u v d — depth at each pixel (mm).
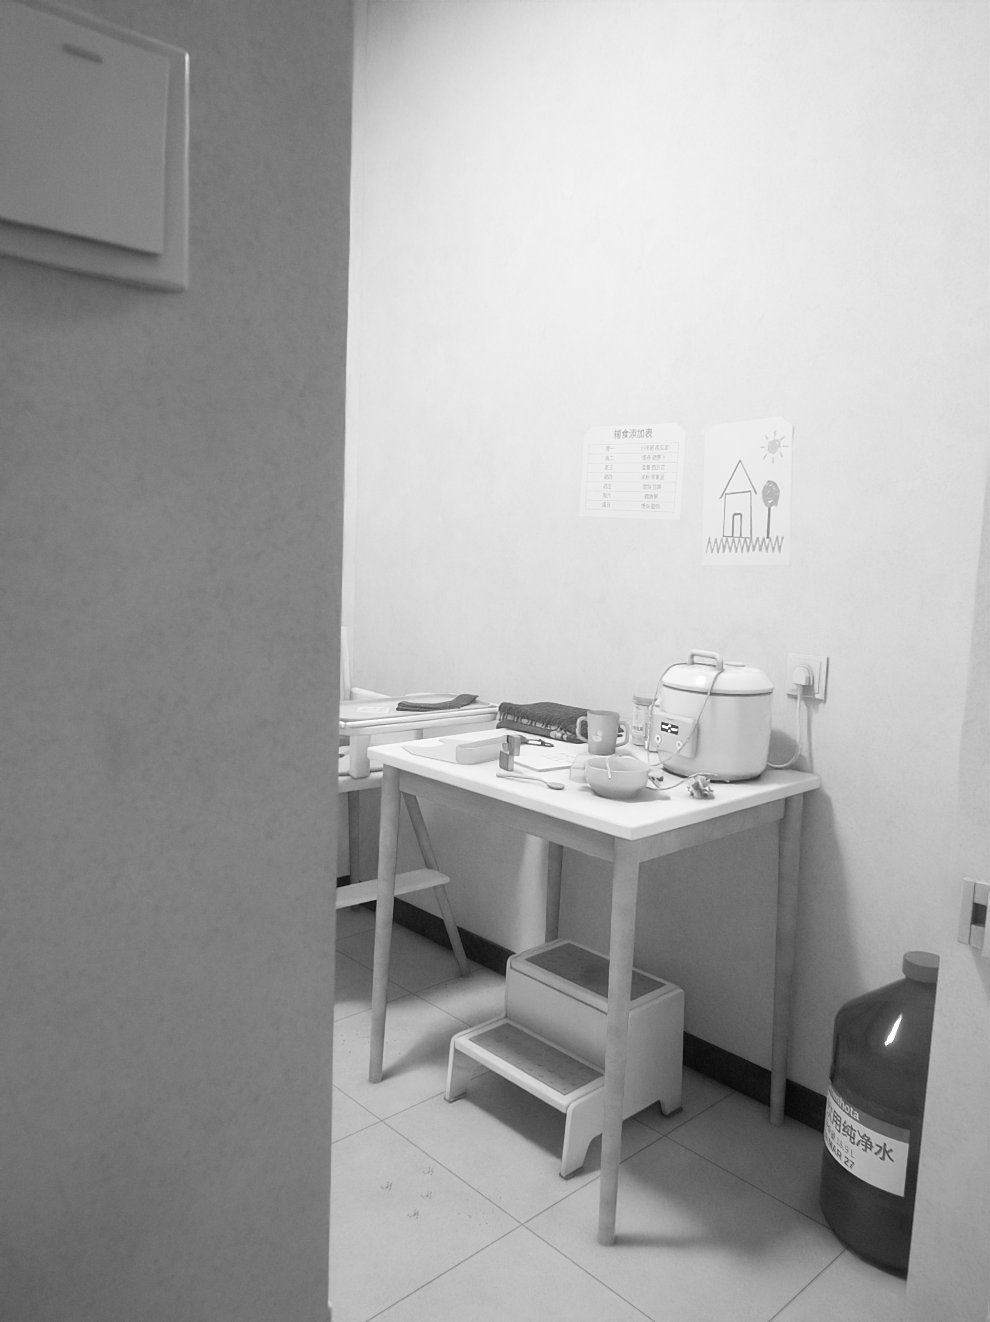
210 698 409
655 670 2270
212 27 377
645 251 2225
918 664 1831
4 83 317
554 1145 1940
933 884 1833
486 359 2615
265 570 419
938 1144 1261
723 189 2072
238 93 387
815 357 1944
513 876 2649
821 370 1937
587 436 2377
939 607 1797
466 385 2677
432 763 1935
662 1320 1511
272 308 407
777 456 2015
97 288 359
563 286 2407
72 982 382
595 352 2346
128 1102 404
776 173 1982
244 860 428
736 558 2098
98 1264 403
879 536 1871
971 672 1201
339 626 448
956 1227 1250
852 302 1884
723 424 2103
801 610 1997
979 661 1193
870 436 1873
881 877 1905
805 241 1946
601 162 2301
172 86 361
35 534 354
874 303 1853
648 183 2209
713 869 2185
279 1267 466
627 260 2263
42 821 367
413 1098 2084
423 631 2866
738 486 2085
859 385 1883
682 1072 2228
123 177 347
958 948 1230
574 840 1705
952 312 1752
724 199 2072
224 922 425
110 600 375
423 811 2912
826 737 1972
